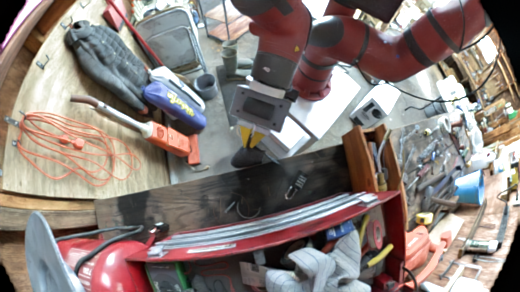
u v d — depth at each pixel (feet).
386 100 3.658
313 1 5.361
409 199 1.497
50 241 0.319
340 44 0.978
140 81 2.675
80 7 0.878
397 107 5.157
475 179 0.933
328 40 1.017
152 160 3.575
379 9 0.722
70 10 0.689
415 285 0.459
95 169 1.729
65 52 0.973
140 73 2.665
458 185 1.365
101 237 1.407
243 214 1.517
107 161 2.037
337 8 0.901
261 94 0.993
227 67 4.627
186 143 4.213
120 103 2.565
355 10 0.859
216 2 6.542
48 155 0.886
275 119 1.030
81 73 1.430
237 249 0.719
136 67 2.531
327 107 2.045
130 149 2.764
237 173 1.597
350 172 1.555
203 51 5.644
